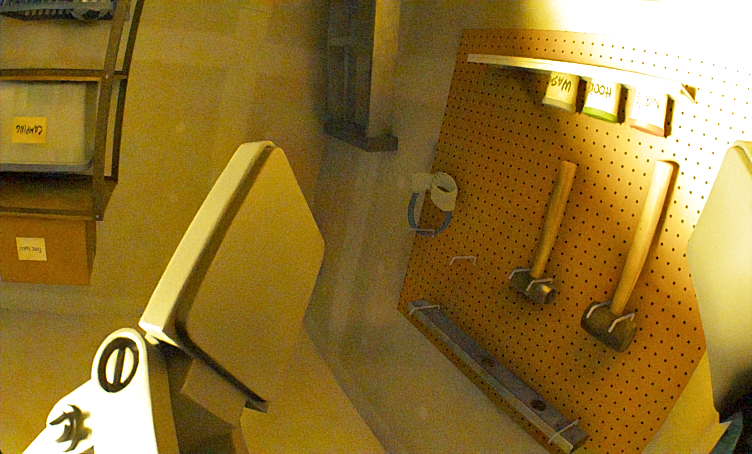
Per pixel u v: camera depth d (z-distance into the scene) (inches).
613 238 26.00
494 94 36.95
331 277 68.62
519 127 34.29
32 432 30.30
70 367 45.50
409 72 51.09
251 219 2.42
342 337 64.37
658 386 21.16
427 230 43.34
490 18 38.35
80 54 45.75
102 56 48.09
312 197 76.02
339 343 65.27
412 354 47.91
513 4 35.45
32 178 45.93
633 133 24.57
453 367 41.43
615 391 24.20
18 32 37.22
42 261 39.73
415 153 49.36
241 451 2.21
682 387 19.46
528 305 32.59
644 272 23.54
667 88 18.73
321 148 73.57
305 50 65.55
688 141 20.67
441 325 38.72
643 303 23.35
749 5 14.55
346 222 64.50
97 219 41.22
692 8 19.48
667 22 21.66
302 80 67.29
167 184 61.29
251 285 2.41
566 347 28.74
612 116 23.84
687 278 20.51
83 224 42.52
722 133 18.29
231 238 2.22
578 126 28.87
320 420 55.34
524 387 30.54
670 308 21.41
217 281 2.08
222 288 2.12
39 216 36.45
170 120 58.11
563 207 28.58
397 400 50.06
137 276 62.97
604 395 24.96
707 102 19.10
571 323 28.62
